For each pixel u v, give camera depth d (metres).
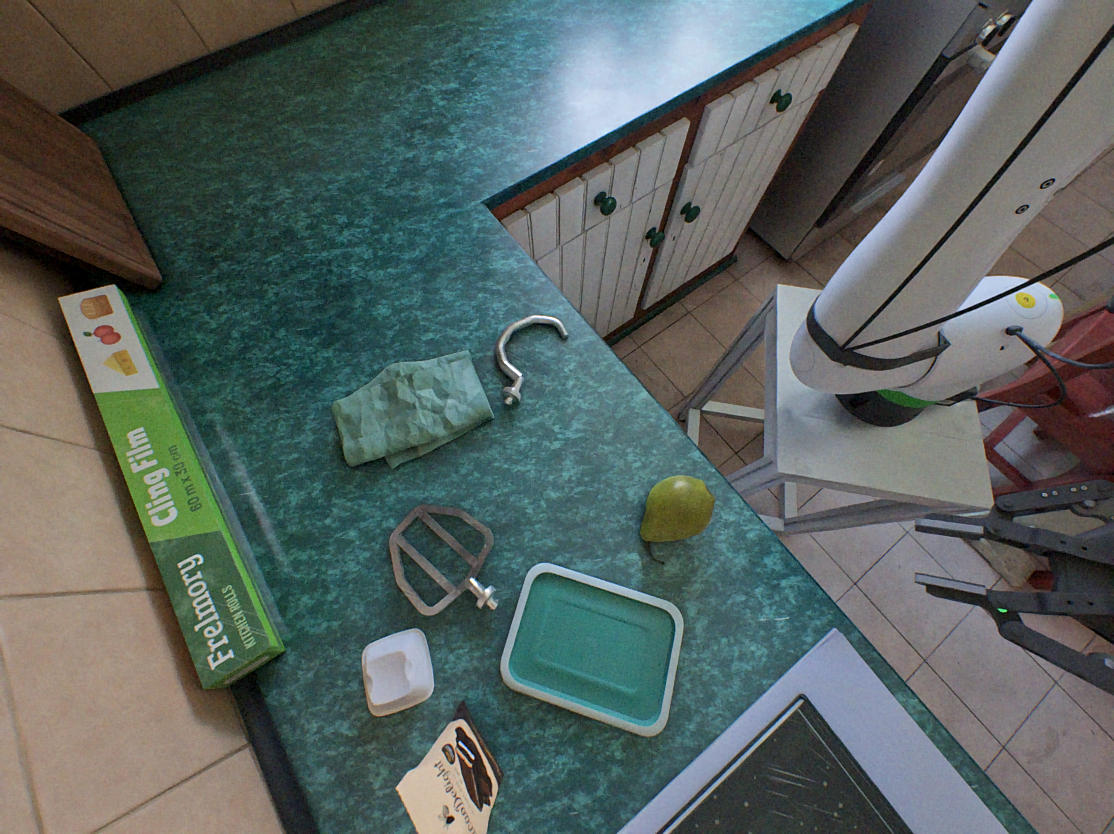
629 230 1.001
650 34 0.795
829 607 0.449
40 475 0.377
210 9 0.717
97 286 0.600
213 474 0.504
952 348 0.492
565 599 0.446
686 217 1.071
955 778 0.394
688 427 1.321
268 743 0.402
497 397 0.537
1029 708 1.173
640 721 0.408
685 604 0.451
